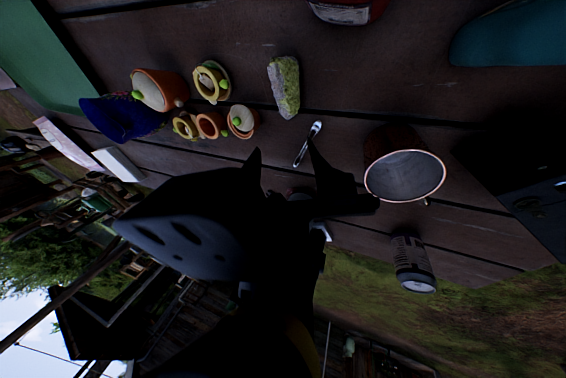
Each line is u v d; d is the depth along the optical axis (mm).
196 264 60
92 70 387
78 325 4064
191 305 5494
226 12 224
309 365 64
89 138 637
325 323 4931
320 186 118
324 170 127
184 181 57
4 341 1513
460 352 2692
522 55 104
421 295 1926
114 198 2646
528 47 100
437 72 191
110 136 342
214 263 57
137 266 3495
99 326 4555
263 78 264
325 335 4715
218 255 55
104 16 289
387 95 222
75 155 667
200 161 477
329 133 285
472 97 195
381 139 212
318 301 3682
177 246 52
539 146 156
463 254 364
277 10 204
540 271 1142
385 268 1816
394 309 2475
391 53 194
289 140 323
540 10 93
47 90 511
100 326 4583
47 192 4266
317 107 264
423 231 357
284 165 372
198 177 57
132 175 645
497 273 361
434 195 293
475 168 193
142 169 654
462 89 193
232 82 286
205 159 462
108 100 295
